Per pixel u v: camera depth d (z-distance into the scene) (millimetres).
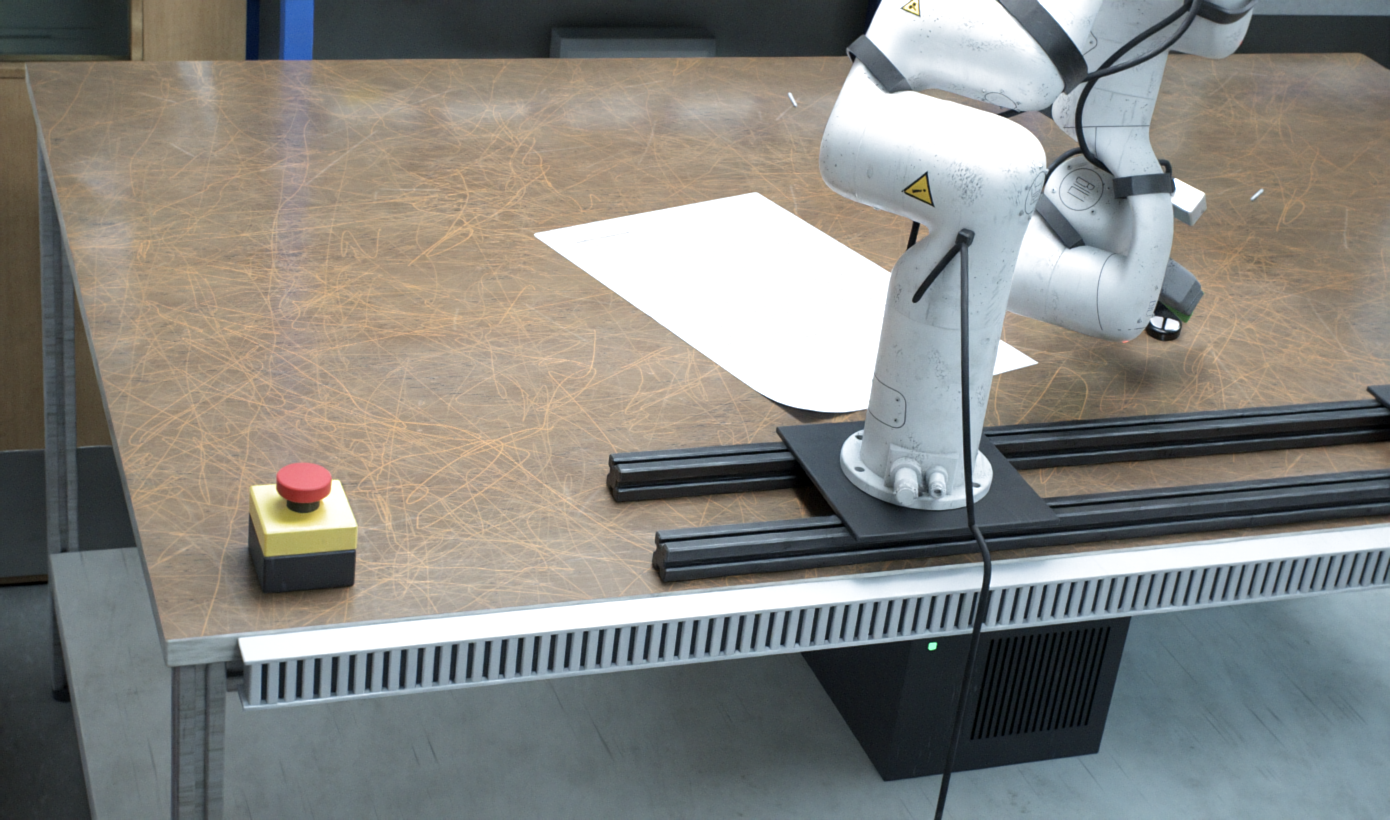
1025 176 1683
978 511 1806
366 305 2085
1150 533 1873
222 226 2201
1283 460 2028
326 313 2061
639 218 2340
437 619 1648
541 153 2468
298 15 2701
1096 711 2636
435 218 2279
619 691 2670
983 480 1831
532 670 1670
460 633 1636
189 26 2807
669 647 1700
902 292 1747
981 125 1692
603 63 2751
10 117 2792
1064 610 1823
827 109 2701
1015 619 1810
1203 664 2874
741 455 1853
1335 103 2952
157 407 1870
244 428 1857
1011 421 2032
